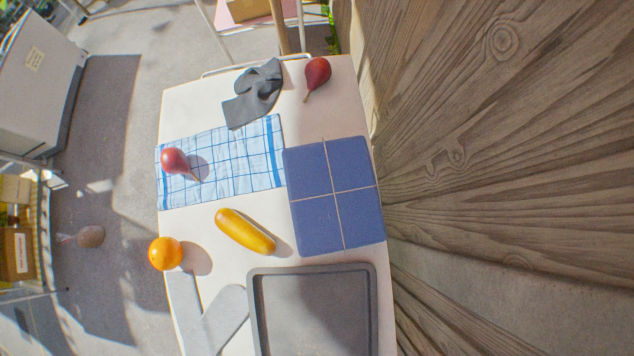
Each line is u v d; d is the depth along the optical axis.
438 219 0.445
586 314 0.104
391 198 0.772
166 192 0.500
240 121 0.518
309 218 0.402
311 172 0.414
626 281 0.075
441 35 0.311
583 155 0.127
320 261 0.479
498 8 0.172
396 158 0.665
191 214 0.495
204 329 0.442
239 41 1.383
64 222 1.201
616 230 0.091
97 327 1.080
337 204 0.406
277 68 0.524
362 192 0.409
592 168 0.113
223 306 0.457
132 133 1.295
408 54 0.457
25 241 0.828
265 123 0.521
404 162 0.614
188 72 1.354
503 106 0.219
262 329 0.450
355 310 0.458
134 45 1.427
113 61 1.412
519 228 0.222
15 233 0.746
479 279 0.292
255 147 0.514
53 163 1.280
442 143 0.386
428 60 0.377
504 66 0.204
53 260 1.149
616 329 0.067
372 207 0.405
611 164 0.093
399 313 0.755
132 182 1.243
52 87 1.053
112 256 1.168
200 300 0.465
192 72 1.353
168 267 0.414
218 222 0.453
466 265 0.331
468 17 0.236
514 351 0.202
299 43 1.370
